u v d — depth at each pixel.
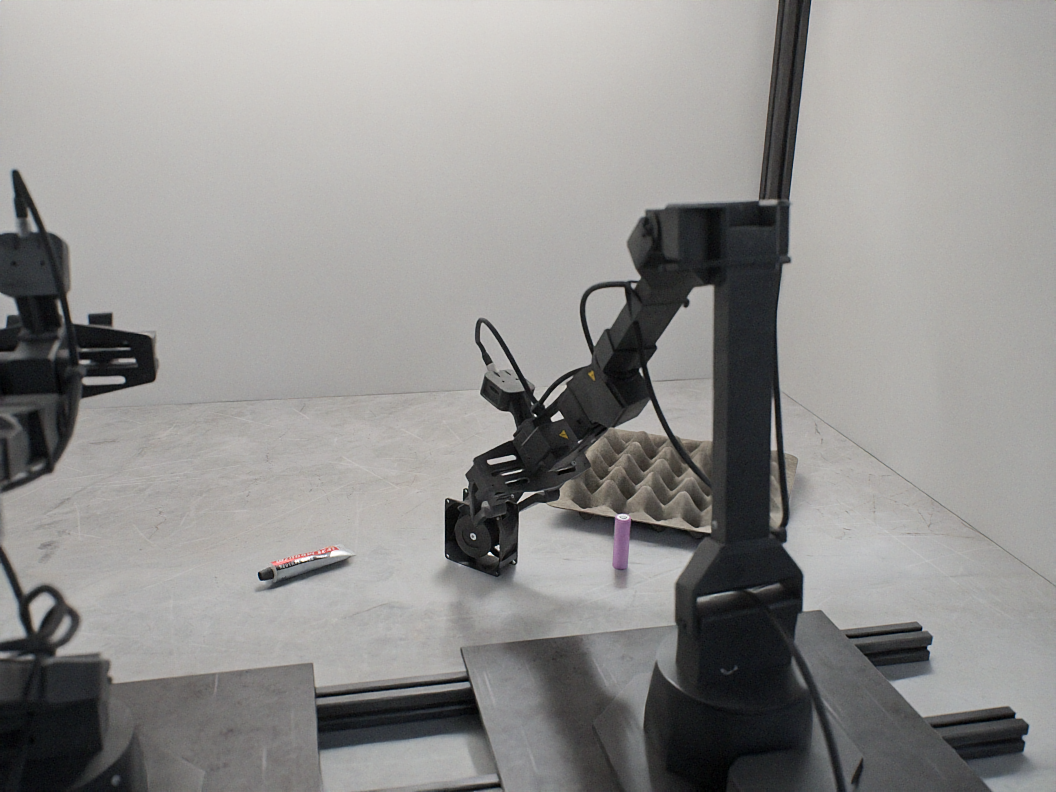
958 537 1.324
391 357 1.766
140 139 1.564
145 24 1.515
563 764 0.835
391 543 1.265
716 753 0.788
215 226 1.630
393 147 1.653
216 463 1.481
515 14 1.628
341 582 1.172
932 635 1.101
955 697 0.997
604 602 1.147
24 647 0.514
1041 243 1.205
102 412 1.663
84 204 1.576
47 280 0.752
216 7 1.529
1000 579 1.222
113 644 1.042
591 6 1.650
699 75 1.727
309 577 1.181
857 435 1.617
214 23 1.535
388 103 1.629
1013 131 1.241
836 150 1.636
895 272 1.495
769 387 0.779
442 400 1.763
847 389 1.639
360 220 1.679
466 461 1.514
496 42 1.636
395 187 1.674
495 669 0.957
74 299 1.618
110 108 1.541
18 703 0.608
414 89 1.631
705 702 0.783
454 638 1.070
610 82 1.697
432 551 1.248
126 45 1.518
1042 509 1.224
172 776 0.795
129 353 0.823
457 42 1.622
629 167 1.752
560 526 1.322
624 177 1.755
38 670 0.646
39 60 1.499
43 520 1.297
